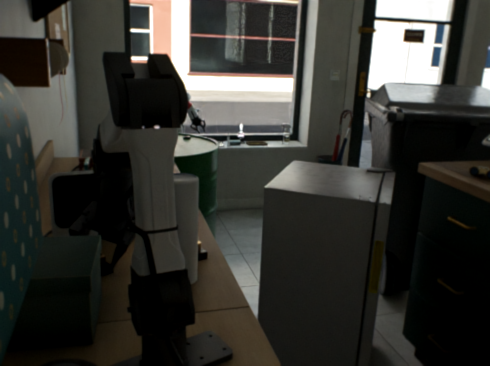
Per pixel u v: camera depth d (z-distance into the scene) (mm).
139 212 638
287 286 1827
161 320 635
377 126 2815
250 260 3124
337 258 1733
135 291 642
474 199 1705
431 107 2500
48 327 712
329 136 4125
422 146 2431
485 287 1669
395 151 2456
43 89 1806
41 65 992
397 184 2534
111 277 944
